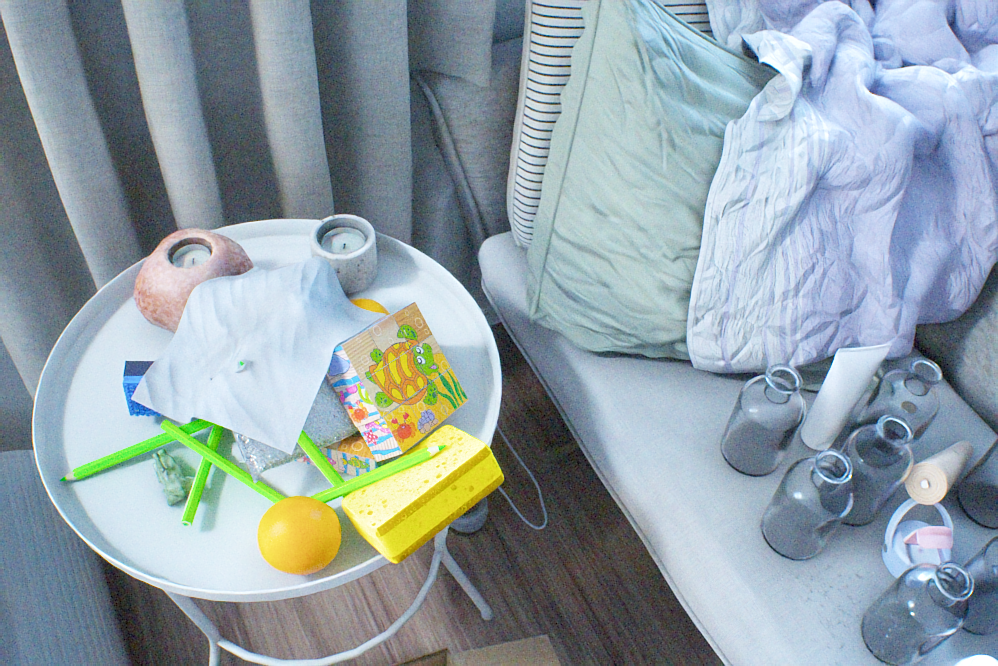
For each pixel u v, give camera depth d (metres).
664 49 0.827
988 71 0.921
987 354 0.992
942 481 0.796
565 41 0.962
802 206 0.859
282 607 1.191
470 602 1.223
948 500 0.892
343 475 0.770
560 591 1.246
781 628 0.793
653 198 0.848
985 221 0.904
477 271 1.468
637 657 1.186
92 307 0.854
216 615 1.173
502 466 1.382
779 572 0.828
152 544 0.707
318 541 0.668
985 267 0.936
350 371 0.716
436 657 0.932
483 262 1.129
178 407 0.739
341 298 0.809
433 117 1.069
